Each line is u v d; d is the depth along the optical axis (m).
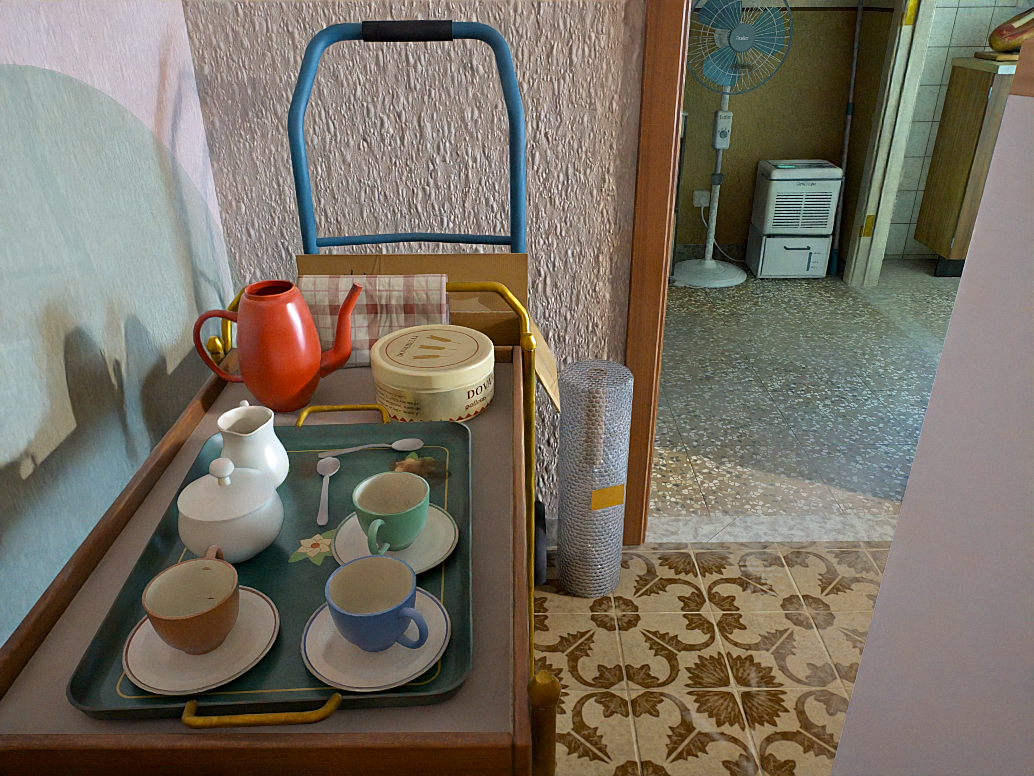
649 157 1.424
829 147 3.469
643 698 1.436
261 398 0.941
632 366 1.614
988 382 0.378
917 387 2.527
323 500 0.779
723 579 1.721
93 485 1.033
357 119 1.406
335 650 0.601
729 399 2.466
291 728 0.551
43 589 0.922
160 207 1.236
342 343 0.954
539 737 0.541
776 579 1.720
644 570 1.750
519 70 1.369
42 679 0.592
